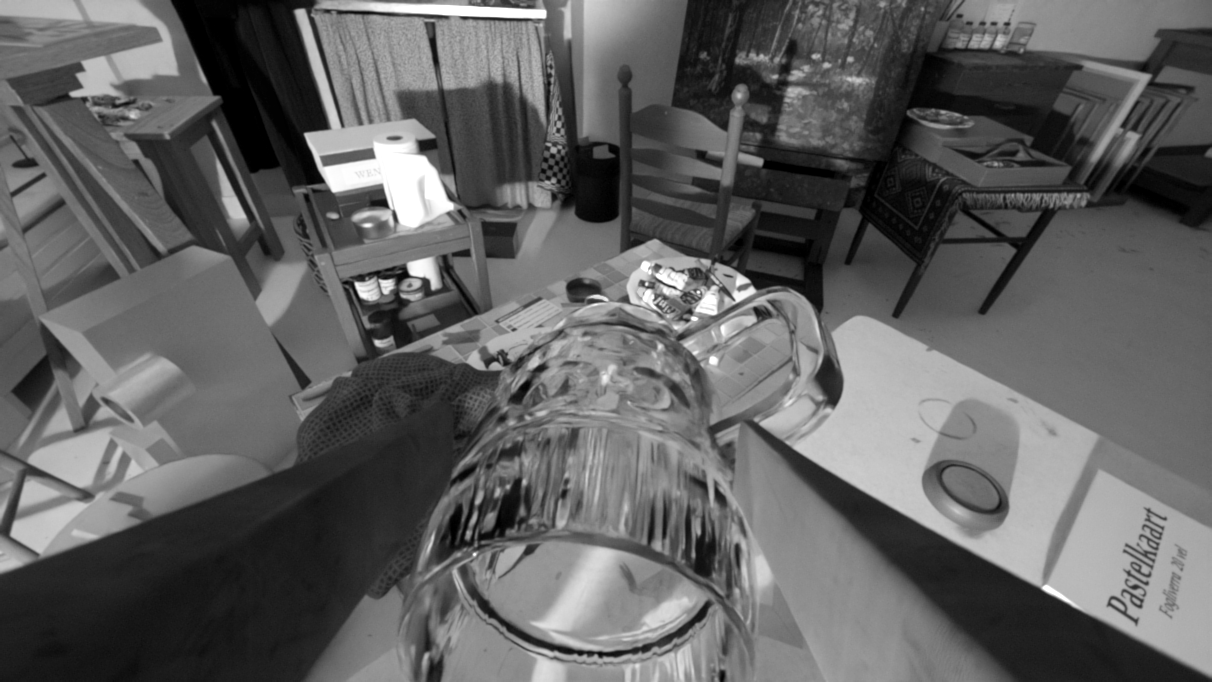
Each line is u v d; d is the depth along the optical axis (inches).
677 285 35.43
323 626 2.57
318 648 2.54
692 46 80.11
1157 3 112.51
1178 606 18.81
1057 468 24.14
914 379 28.53
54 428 58.33
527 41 85.88
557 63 106.34
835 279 91.48
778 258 96.41
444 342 31.44
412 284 68.59
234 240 74.09
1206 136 142.30
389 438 3.34
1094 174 117.55
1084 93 110.36
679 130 53.09
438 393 25.97
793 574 3.10
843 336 31.28
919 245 74.29
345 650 42.31
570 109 112.94
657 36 93.75
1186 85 129.09
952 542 2.30
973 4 103.29
